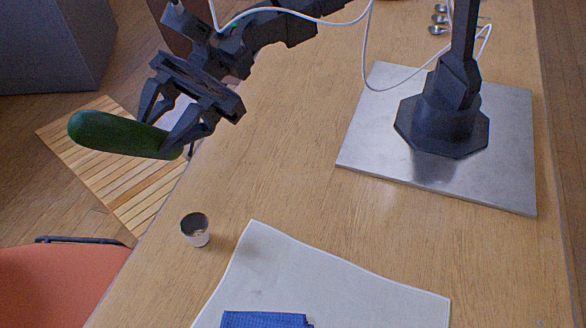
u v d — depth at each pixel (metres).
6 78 2.022
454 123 0.830
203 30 0.469
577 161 1.812
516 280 0.687
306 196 0.802
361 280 0.685
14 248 1.049
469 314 0.650
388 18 1.238
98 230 1.587
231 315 0.635
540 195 0.802
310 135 0.913
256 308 0.655
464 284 0.682
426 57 1.106
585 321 1.357
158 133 0.506
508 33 1.179
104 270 1.002
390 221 0.763
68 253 1.035
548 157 0.867
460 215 0.772
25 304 0.954
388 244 0.732
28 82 2.050
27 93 2.100
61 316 0.932
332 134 0.914
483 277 0.690
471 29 0.701
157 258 0.715
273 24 0.553
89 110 0.454
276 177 0.833
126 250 1.037
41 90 2.093
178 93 0.560
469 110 0.825
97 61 2.143
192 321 0.643
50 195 1.698
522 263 0.707
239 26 0.540
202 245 0.718
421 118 0.874
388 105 0.960
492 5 1.284
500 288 0.678
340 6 0.569
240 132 0.919
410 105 0.946
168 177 1.721
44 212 1.643
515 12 1.255
